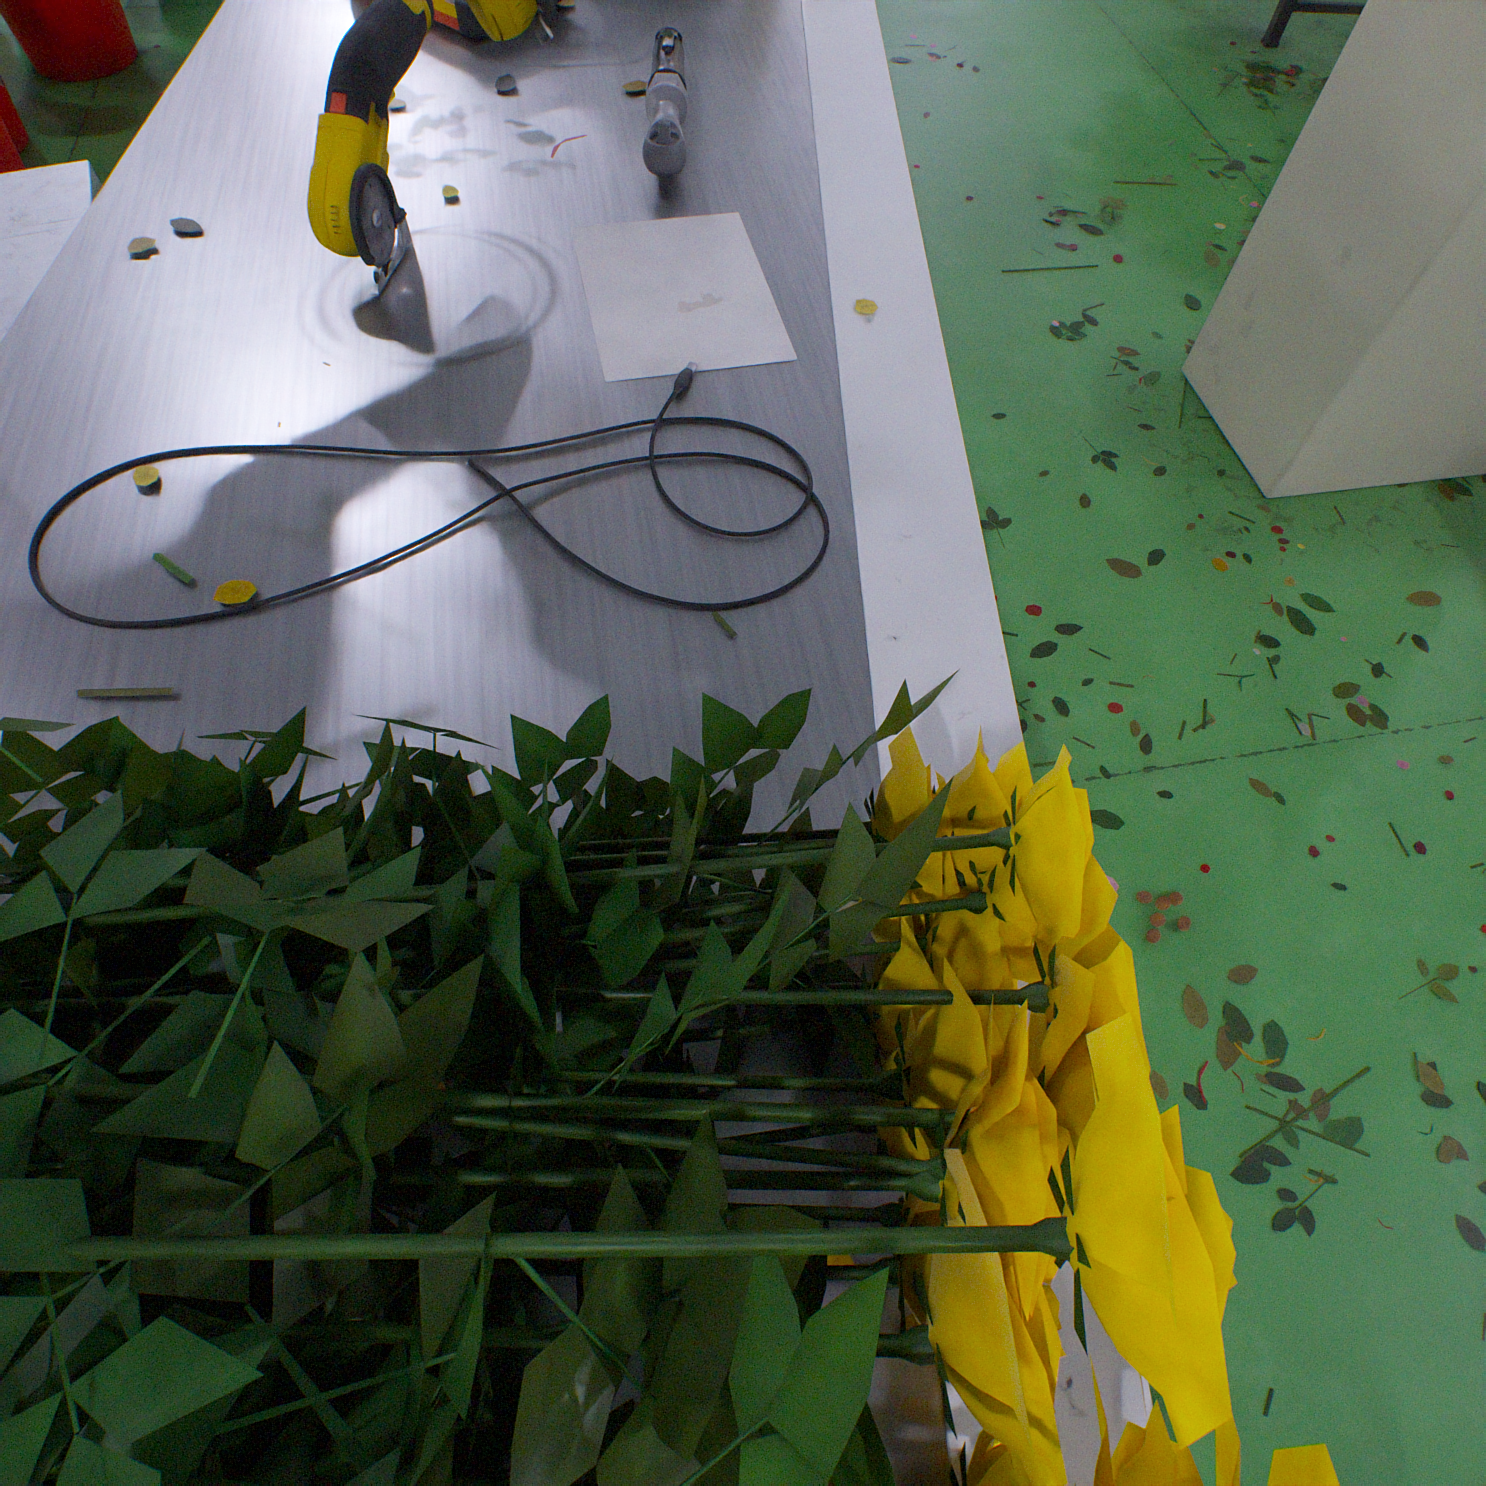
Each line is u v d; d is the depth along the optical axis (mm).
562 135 874
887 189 841
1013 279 2234
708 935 324
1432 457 1838
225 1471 298
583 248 775
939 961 389
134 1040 411
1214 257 2315
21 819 429
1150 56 2896
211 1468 230
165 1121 271
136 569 579
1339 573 1770
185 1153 330
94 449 633
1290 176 1673
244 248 761
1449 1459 1054
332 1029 250
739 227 802
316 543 596
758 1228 245
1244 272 1821
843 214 816
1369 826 1483
